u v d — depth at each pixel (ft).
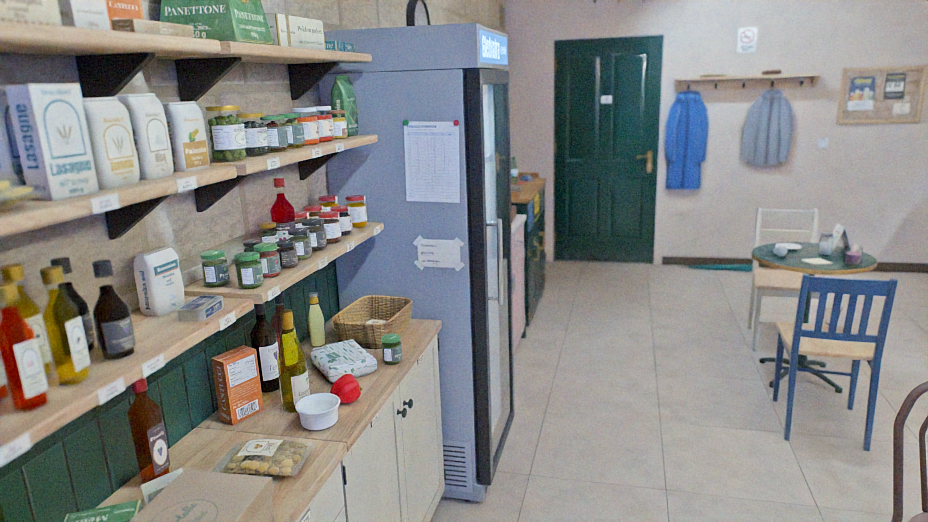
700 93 18.680
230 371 5.785
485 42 7.812
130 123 4.186
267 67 6.939
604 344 14.543
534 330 15.492
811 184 18.899
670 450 10.349
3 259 4.070
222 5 5.040
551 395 12.280
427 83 7.683
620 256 20.767
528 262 14.589
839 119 18.224
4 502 4.122
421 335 7.847
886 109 17.920
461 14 14.733
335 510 5.525
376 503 6.515
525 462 10.153
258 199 6.848
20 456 4.192
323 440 5.608
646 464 9.999
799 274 14.121
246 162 5.231
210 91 6.017
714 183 19.510
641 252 20.576
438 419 8.572
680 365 13.363
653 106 19.333
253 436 5.693
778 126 18.490
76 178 3.760
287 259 6.128
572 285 18.778
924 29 17.262
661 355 13.870
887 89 17.779
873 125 18.130
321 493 5.253
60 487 4.527
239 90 6.462
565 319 16.136
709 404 11.749
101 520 4.239
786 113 18.281
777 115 18.410
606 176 20.198
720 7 18.227
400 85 7.765
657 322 15.738
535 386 12.660
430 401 8.253
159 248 5.001
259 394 6.081
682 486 9.439
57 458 4.494
